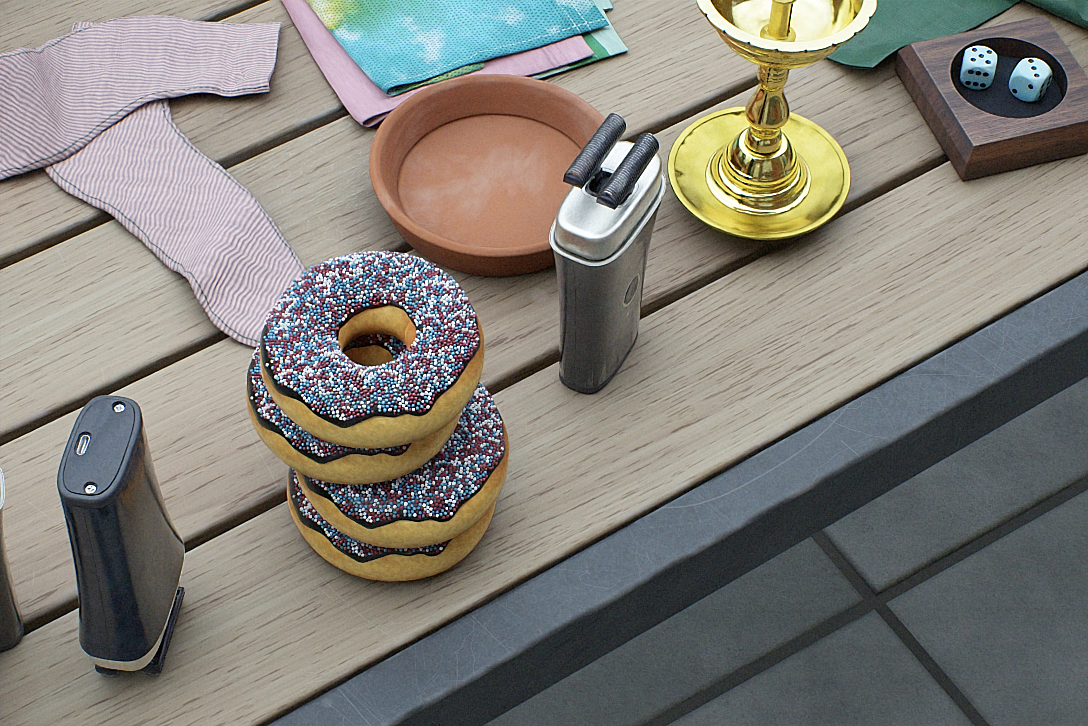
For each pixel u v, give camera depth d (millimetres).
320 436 837
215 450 947
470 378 843
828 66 1106
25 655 881
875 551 1800
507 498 934
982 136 1048
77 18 1117
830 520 977
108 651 838
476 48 1089
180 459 944
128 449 786
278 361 838
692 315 1000
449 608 899
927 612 1767
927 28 1121
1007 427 1884
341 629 891
